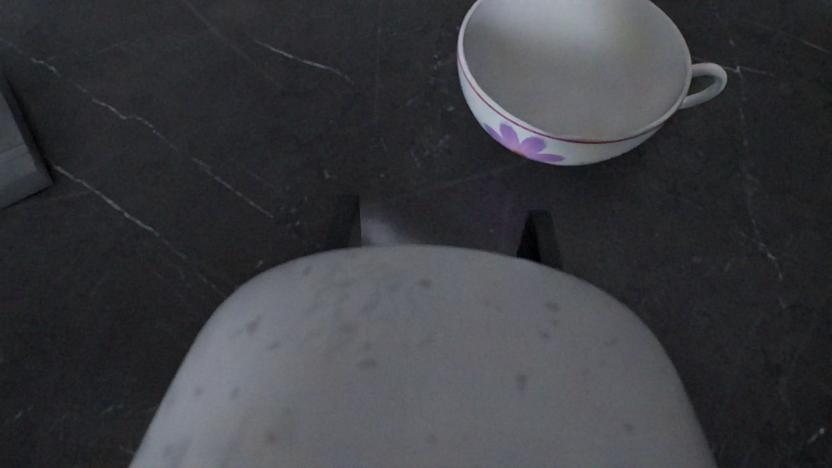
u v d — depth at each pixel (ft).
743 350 0.633
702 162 0.771
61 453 0.566
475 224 0.714
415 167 0.759
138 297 0.655
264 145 0.775
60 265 0.675
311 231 0.705
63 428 0.579
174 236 0.698
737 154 0.779
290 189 0.738
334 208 0.281
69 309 0.646
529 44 0.798
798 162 0.773
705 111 0.820
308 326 0.166
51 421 0.582
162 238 0.697
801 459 0.574
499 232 0.708
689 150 0.781
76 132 0.782
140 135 0.781
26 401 0.592
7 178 0.693
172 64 0.854
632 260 0.690
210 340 0.187
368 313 0.166
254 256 0.686
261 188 0.738
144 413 0.588
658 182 0.752
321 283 0.183
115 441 0.573
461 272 0.183
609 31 0.762
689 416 0.177
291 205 0.725
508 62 0.795
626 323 0.192
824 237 0.711
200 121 0.796
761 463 0.571
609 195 0.740
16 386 0.600
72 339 0.628
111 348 0.623
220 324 0.192
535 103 0.796
